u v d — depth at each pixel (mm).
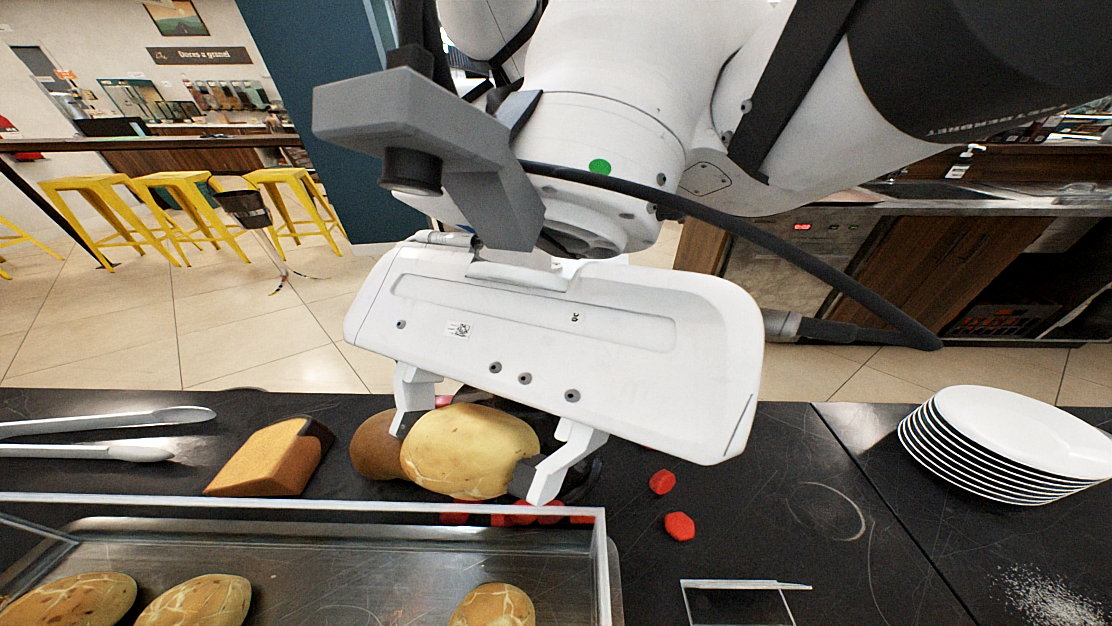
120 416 395
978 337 1777
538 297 153
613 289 129
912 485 347
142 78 5552
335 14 1988
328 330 2029
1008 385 1630
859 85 113
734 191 190
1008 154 1636
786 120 134
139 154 3985
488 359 153
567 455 137
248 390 1308
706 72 153
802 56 117
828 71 116
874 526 314
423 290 183
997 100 99
